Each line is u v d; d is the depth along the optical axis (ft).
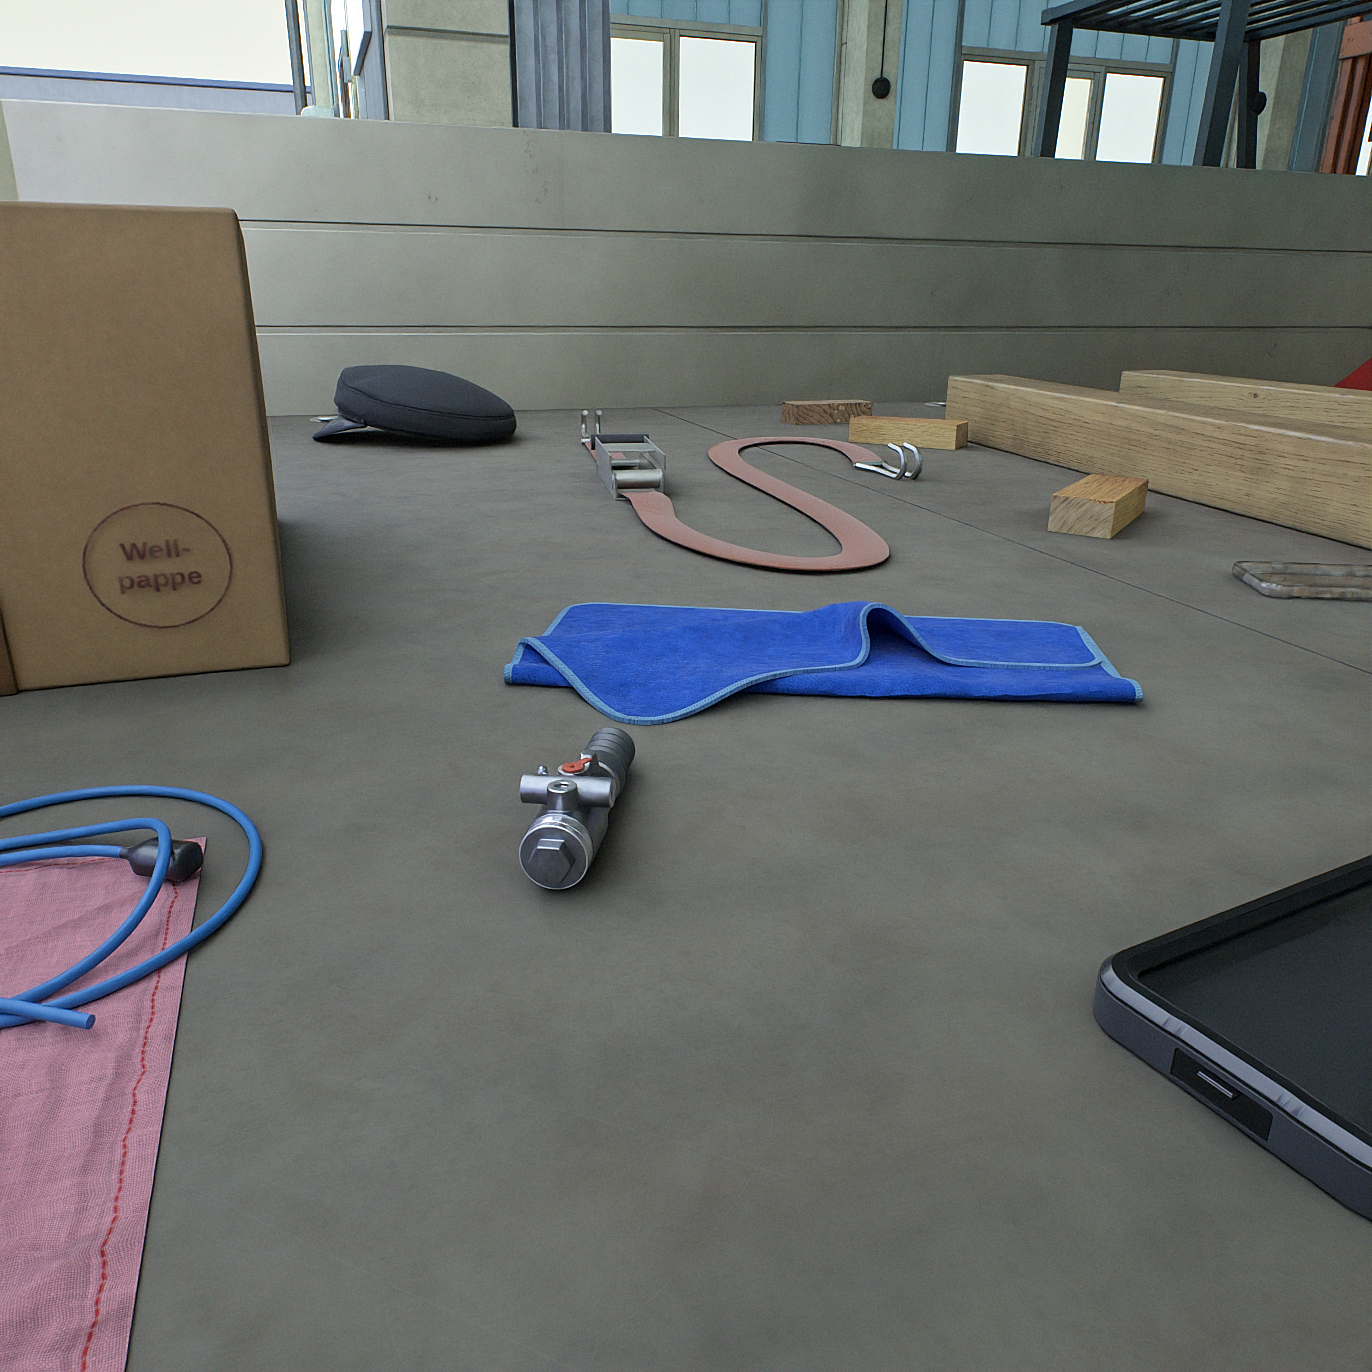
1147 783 1.462
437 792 1.410
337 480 3.583
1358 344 7.205
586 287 5.516
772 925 1.127
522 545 2.735
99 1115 0.856
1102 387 6.685
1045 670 1.842
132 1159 0.813
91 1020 0.940
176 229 1.594
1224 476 3.250
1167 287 6.597
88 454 1.648
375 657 1.910
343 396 4.281
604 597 2.292
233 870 1.218
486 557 2.611
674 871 1.228
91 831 1.262
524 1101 0.881
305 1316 0.696
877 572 2.521
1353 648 2.028
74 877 1.194
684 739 1.584
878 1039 0.958
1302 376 7.145
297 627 2.069
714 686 1.710
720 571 2.512
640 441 3.715
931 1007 1.002
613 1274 0.728
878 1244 0.753
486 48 7.554
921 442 4.478
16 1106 0.864
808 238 5.806
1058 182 6.145
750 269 5.752
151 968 1.025
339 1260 0.736
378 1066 0.918
